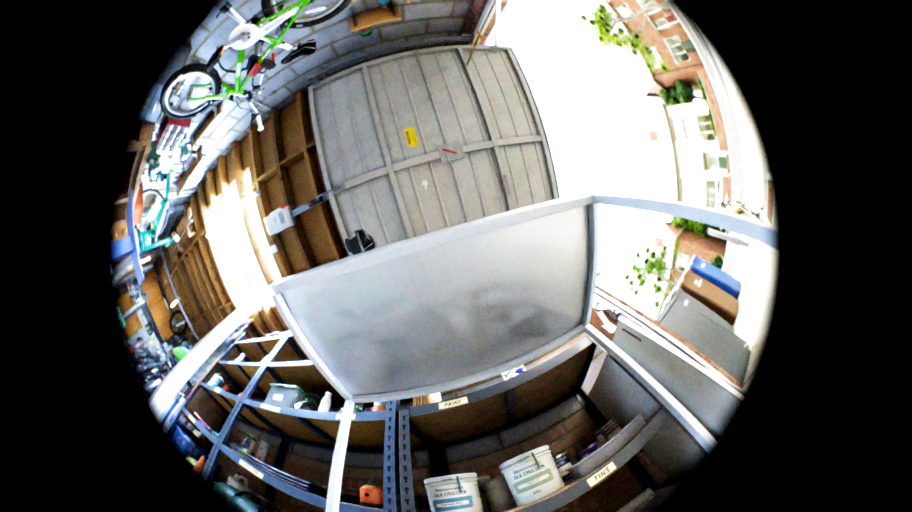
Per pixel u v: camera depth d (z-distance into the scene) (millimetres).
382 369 444
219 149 995
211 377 515
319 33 609
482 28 895
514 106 1407
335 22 574
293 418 483
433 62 1198
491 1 556
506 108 1406
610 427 289
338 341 403
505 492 217
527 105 1415
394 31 931
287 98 1200
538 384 556
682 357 156
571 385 633
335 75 1059
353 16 557
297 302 362
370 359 430
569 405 600
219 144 930
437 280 397
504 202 1633
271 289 317
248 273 1619
